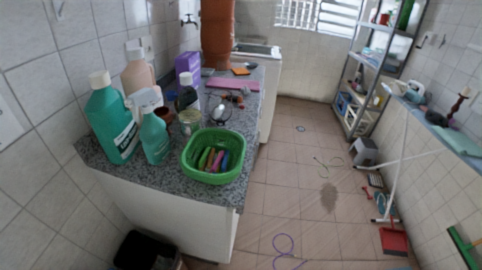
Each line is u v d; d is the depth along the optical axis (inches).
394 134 57.28
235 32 96.76
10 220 9.85
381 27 53.42
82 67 17.18
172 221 23.43
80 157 18.67
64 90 15.37
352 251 39.11
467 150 22.90
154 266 33.18
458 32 29.40
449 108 33.48
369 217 47.13
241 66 50.59
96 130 16.06
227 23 39.69
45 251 12.92
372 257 36.84
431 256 29.74
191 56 30.95
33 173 12.46
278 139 78.68
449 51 32.91
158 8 29.14
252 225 47.03
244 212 50.38
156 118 18.17
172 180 18.30
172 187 17.58
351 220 46.95
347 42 86.31
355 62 91.53
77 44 15.77
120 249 25.25
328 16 83.82
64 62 14.66
